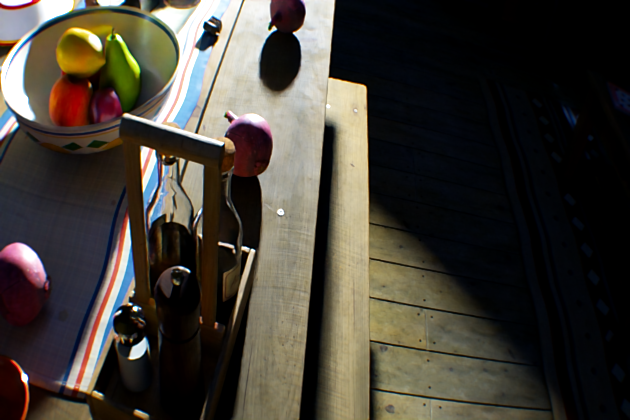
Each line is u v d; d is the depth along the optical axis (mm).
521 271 1850
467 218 1984
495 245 1915
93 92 777
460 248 1877
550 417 1475
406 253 1823
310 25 1072
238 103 868
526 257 1885
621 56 2978
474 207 2030
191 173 750
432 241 1878
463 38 2950
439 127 2330
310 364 960
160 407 517
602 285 1859
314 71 963
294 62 972
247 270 602
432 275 1777
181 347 452
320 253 1131
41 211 660
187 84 880
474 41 2954
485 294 1757
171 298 426
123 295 603
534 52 3044
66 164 721
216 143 418
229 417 534
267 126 735
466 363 1571
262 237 696
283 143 821
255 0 1110
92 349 551
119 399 513
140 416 471
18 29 900
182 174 759
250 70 934
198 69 912
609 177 2135
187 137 418
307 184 772
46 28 788
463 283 1774
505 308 1730
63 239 638
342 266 1118
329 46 1029
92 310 582
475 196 2073
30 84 760
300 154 811
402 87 2486
